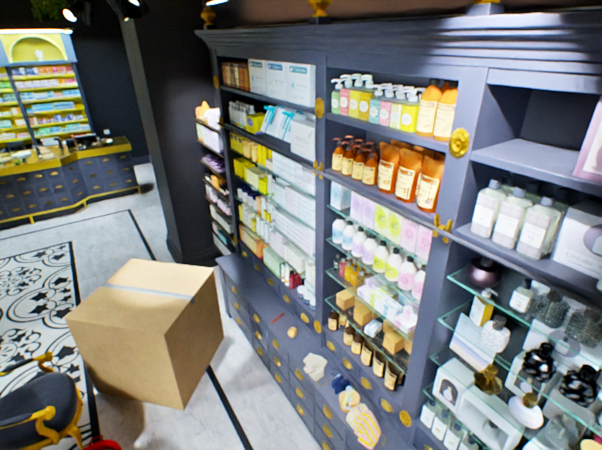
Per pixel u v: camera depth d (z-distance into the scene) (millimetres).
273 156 2688
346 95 1803
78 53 7739
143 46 3666
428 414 1944
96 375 3247
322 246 2352
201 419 3116
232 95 3204
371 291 2110
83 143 6897
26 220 6461
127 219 6540
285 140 2545
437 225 1484
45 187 6327
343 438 2397
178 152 4277
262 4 2823
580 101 1226
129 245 5728
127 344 2918
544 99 1316
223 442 2937
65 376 2963
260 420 3097
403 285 1851
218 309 3727
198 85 4100
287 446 2898
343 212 2324
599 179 1008
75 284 4855
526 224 1220
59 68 7462
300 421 3081
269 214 3051
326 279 2495
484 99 1208
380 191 1790
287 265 3127
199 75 4064
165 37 3739
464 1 1501
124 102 8566
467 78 1219
